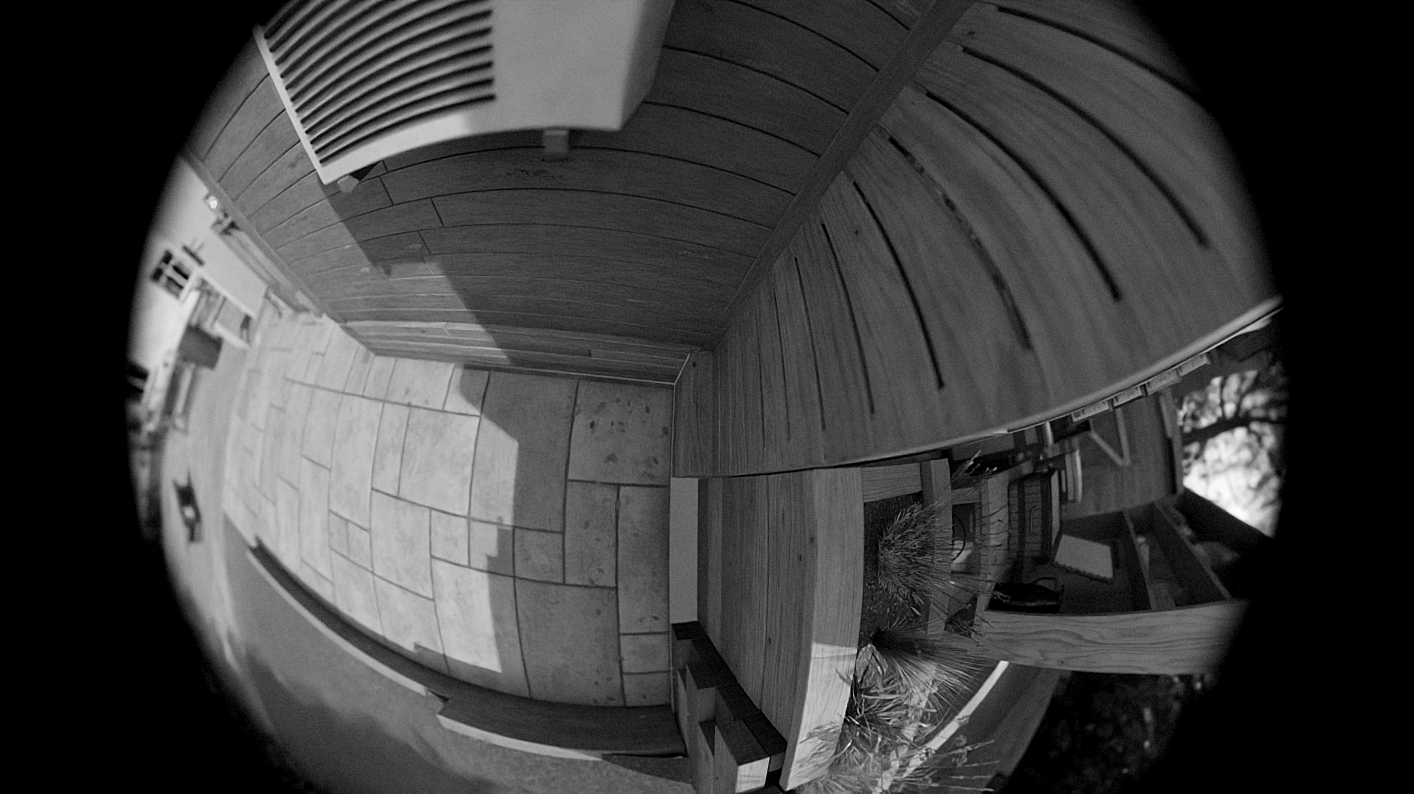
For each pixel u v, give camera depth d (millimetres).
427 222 458
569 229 628
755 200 572
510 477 1270
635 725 821
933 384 289
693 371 1292
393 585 737
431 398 1212
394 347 1054
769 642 620
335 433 805
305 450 591
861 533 560
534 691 846
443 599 875
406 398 1141
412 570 848
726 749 381
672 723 874
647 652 1163
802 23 169
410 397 1154
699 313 1046
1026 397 165
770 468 692
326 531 549
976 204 195
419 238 496
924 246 291
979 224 199
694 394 1258
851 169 421
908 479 719
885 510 703
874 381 393
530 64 115
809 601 492
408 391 1154
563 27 86
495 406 1352
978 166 171
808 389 569
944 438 267
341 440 825
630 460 1509
